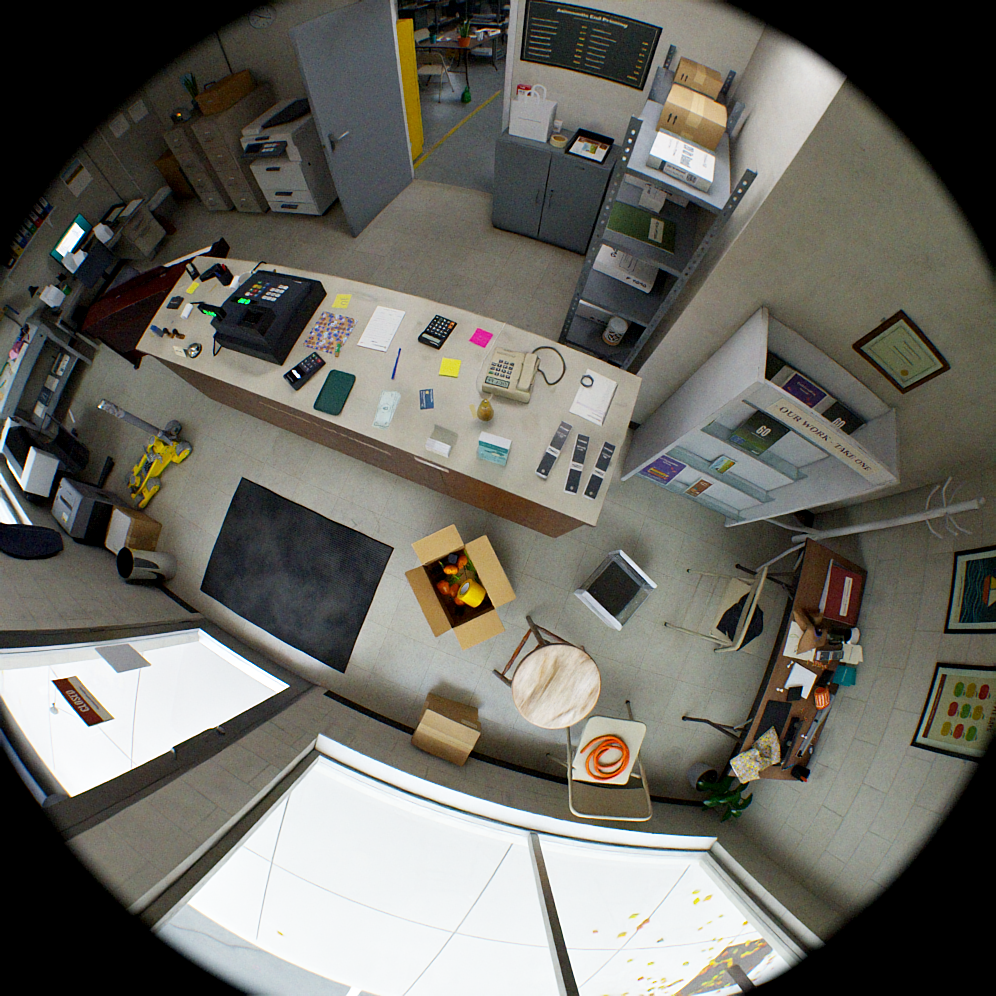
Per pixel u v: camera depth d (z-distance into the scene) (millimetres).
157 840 516
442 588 2255
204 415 2497
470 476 1519
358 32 1143
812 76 370
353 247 2783
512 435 1550
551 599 2382
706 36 860
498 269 2772
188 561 2313
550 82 1634
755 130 856
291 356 1580
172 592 2262
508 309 2707
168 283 1820
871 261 700
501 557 2414
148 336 1590
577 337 2047
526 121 1818
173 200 2768
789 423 1212
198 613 2234
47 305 1868
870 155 397
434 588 2228
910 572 1361
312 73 1219
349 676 2251
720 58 976
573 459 1516
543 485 1521
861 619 1640
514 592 2381
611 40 1152
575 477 1504
